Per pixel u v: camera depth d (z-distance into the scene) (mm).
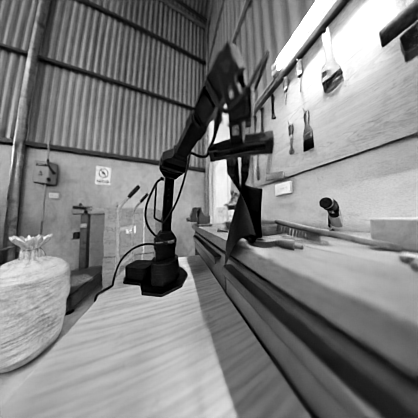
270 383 160
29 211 1448
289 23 750
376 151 403
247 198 289
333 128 519
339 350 116
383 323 78
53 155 1585
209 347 213
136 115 2107
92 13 1868
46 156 1506
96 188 1795
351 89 455
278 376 168
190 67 2626
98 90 1880
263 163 977
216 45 2286
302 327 149
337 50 494
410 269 132
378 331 80
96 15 1879
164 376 170
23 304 613
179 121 2449
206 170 2559
